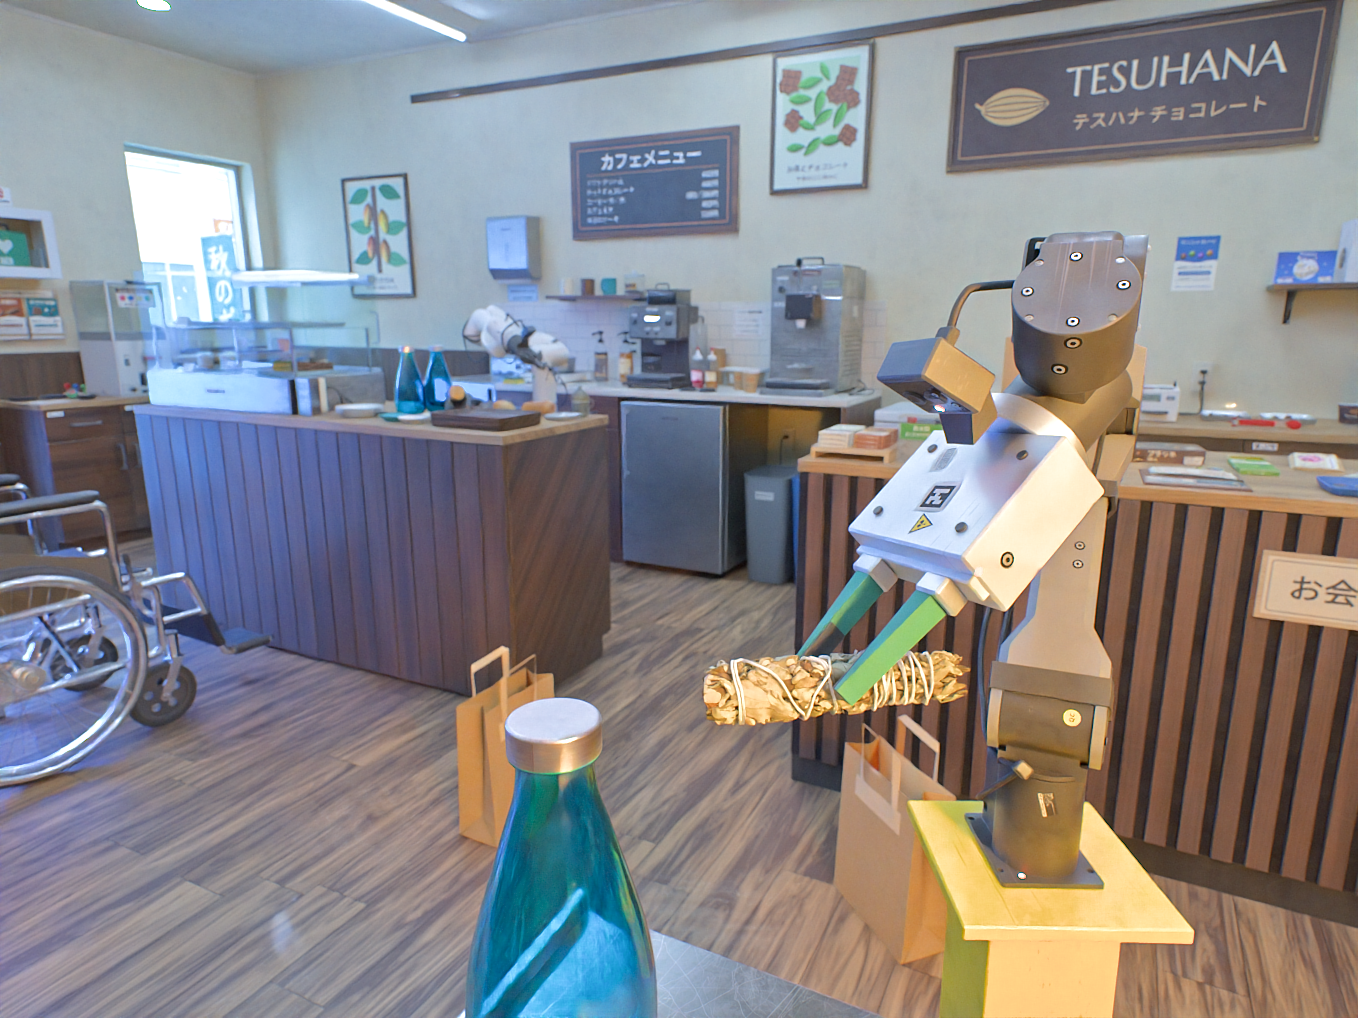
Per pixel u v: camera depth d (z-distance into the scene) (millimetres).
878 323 4100
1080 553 714
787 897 1894
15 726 2691
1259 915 1853
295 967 1698
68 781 2375
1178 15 3343
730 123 4246
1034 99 3622
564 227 4794
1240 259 3425
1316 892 1839
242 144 5596
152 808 2242
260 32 4764
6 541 2694
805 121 4065
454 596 2788
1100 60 3491
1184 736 1891
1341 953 1749
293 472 3021
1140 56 3429
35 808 2248
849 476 2109
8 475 2668
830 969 1689
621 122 4510
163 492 3387
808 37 3983
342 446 2883
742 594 3933
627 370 4491
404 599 2897
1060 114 3590
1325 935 1798
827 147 4043
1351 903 1814
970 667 2075
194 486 3291
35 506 2310
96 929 1809
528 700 2143
